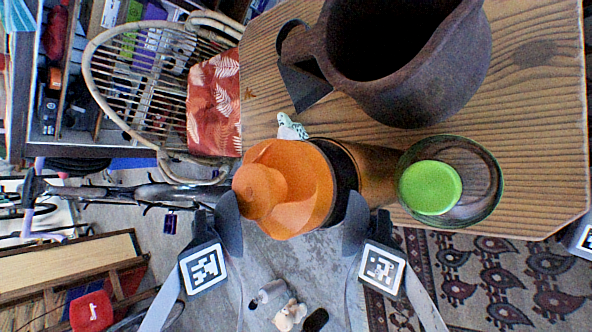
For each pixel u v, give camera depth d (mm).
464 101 225
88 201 1341
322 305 1205
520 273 759
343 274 1134
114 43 1053
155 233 2335
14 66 876
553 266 715
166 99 1392
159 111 1407
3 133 1303
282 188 140
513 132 260
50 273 1995
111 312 1902
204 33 905
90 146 1252
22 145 1069
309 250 1249
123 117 1456
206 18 783
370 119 354
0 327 1781
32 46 881
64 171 1518
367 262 117
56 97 1071
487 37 192
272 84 470
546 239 724
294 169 143
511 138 261
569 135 235
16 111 964
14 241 3376
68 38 955
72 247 2214
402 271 108
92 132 1268
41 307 1897
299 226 136
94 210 3551
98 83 1134
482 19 175
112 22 1021
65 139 1188
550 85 243
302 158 142
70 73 1237
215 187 725
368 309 1058
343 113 380
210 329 1794
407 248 958
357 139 366
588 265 674
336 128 388
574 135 233
